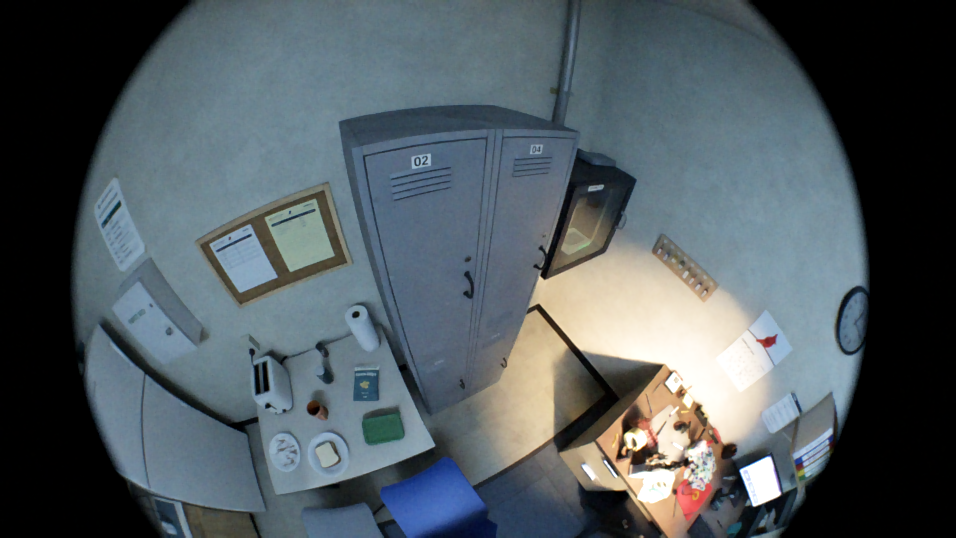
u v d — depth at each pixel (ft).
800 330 1.152
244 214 2.038
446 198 1.780
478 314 3.186
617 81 2.904
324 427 3.098
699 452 2.493
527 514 3.901
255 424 4.529
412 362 3.197
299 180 2.256
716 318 2.842
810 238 0.846
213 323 2.493
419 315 2.578
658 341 4.175
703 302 3.024
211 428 2.821
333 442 2.956
